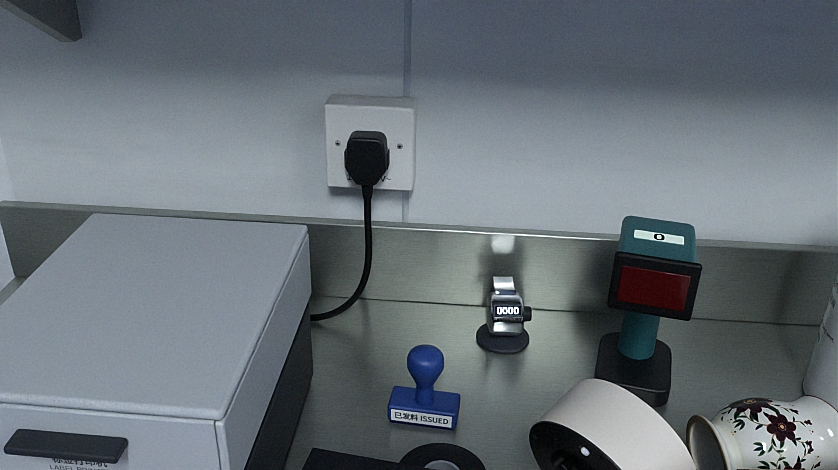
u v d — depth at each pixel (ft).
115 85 2.535
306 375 2.236
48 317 1.718
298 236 2.079
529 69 2.397
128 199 2.731
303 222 2.643
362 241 2.656
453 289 2.715
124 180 2.697
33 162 2.694
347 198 2.658
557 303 2.707
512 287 2.529
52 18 2.272
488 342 2.515
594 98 2.422
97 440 1.491
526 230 2.618
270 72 2.471
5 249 2.865
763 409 1.896
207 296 1.808
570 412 1.736
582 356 2.490
